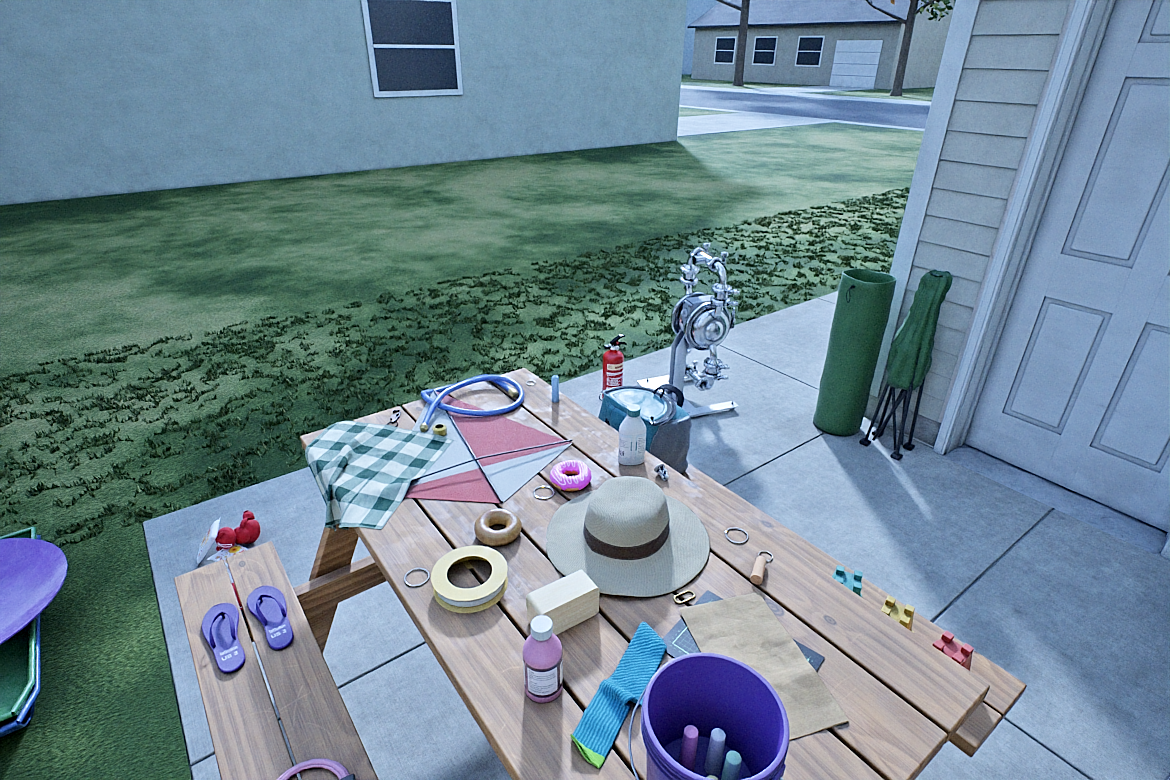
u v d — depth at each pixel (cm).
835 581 128.5
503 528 141.8
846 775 94.1
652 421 193.3
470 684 107.0
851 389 301.3
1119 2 220.2
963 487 278.6
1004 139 247.4
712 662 91.5
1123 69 224.1
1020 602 220.6
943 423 295.8
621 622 118.8
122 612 213.4
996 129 248.2
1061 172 246.7
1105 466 262.1
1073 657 200.7
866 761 96.6
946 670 110.2
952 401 289.3
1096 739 176.8
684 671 91.8
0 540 217.1
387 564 131.6
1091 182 241.0
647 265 561.5
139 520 252.5
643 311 462.3
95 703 183.9
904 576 231.0
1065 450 272.4
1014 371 280.0
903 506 266.6
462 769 167.9
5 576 209.1
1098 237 243.2
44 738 174.5
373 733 176.5
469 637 115.5
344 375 365.3
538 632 98.3
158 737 175.0
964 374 281.6
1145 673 195.7
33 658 181.9
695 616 119.0
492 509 142.2
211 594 163.4
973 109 253.0
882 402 322.9
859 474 286.5
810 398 348.8
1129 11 218.8
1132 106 225.1
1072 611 217.2
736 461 294.7
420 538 138.7
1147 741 176.4
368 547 138.5
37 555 214.0
